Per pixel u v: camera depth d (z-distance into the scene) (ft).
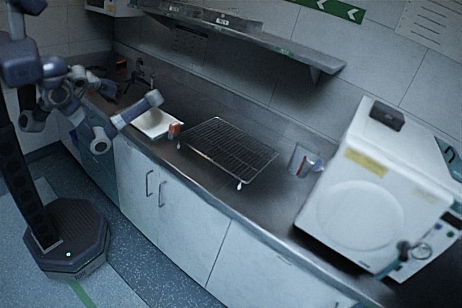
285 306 2.964
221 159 3.398
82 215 4.332
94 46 6.022
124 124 3.025
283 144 4.113
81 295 3.743
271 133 4.337
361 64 3.136
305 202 2.504
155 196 3.822
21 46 1.900
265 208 2.806
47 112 2.673
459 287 2.181
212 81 4.877
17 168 2.540
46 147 6.201
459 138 2.619
